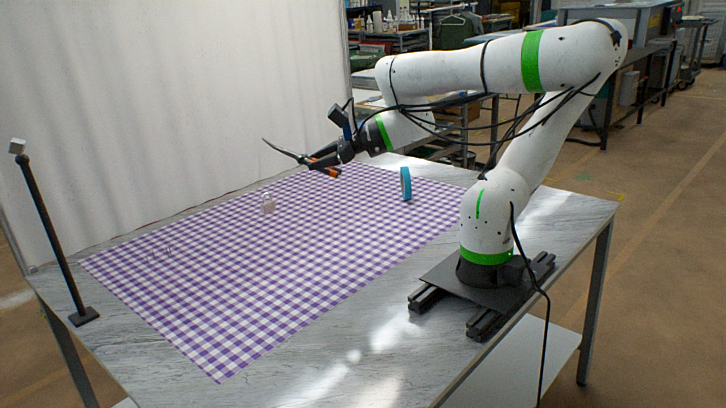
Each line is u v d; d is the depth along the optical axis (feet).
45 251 5.160
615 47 2.955
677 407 6.276
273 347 3.730
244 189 6.736
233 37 6.165
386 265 4.692
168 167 5.929
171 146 5.908
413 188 6.363
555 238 4.949
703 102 19.311
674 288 8.545
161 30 5.478
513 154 4.098
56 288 4.718
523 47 3.147
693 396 6.416
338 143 4.216
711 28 25.644
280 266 4.807
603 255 5.785
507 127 18.009
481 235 3.817
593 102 16.096
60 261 3.964
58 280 4.853
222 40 6.058
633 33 14.675
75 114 5.044
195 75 5.901
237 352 3.705
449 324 3.841
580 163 14.239
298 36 6.902
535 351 6.304
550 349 6.319
